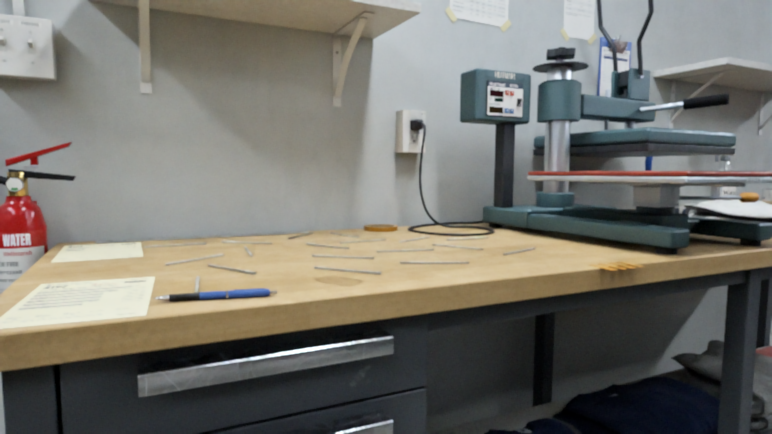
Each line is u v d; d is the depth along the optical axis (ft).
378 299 2.126
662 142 4.329
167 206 3.901
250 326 1.895
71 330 1.637
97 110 3.640
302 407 2.121
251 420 2.029
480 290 2.362
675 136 4.380
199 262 2.798
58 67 3.514
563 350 5.941
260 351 1.967
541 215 4.112
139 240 3.646
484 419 5.496
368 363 2.243
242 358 1.892
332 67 4.392
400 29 4.650
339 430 2.108
